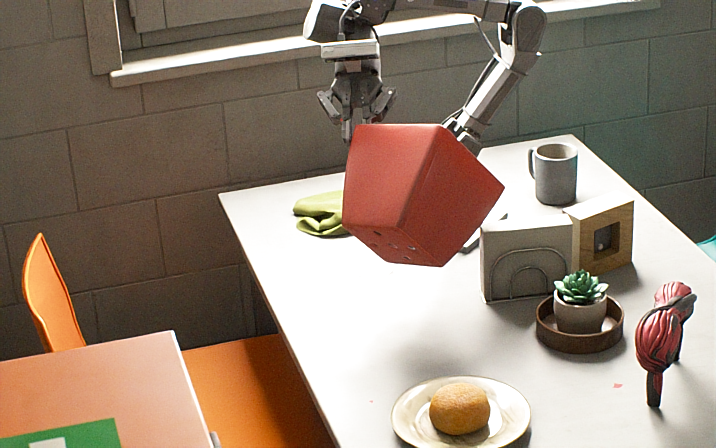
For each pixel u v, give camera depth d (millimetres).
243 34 2728
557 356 2085
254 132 2733
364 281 2331
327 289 2313
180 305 2850
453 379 2012
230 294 2873
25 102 2570
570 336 2072
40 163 2631
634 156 3012
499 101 2380
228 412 2521
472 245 2408
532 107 2887
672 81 2958
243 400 2549
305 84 2720
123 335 2842
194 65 2605
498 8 2303
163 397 962
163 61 2613
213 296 2863
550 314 2189
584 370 2045
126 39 2673
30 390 977
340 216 2492
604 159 2993
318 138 2778
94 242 2735
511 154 2765
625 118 2964
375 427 1947
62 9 2514
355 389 2037
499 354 2100
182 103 2663
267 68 2682
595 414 1940
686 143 3038
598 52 2875
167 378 984
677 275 2285
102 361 1009
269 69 2685
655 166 3040
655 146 3017
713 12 2913
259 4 2698
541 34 2325
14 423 939
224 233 2809
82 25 2538
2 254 2688
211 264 2830
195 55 2632
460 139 2375
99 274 2768
